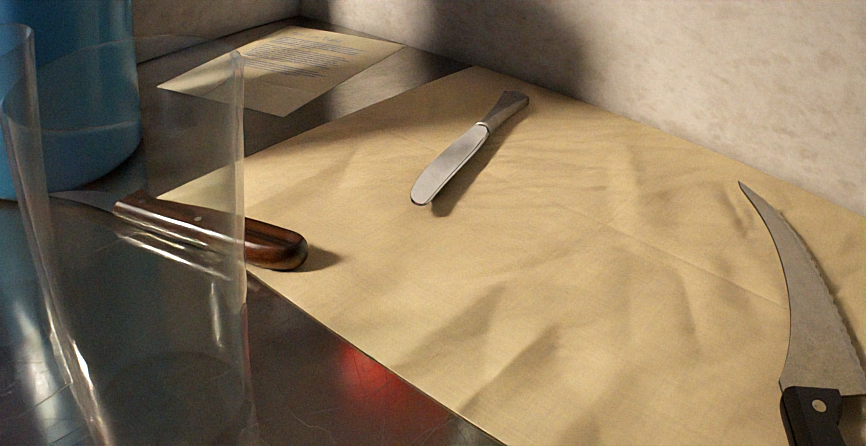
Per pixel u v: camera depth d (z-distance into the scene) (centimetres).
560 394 23.9
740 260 32.0
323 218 33.1
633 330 27.1
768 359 25.6
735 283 30.2
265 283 28.5
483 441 22.0
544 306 28.2
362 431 22.1
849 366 23.7
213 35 58.0
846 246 33.8
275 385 23.5
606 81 47.0
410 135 41.8
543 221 34.0
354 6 60.6
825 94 36.6
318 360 24.8
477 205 35.0
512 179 37.6
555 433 22.3
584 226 33.8
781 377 23.3
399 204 34.6
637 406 23.4
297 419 22.3
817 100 37.1
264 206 33.7
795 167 39.5
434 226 33.0
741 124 41.3
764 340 26.7
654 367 25.2
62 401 21.5
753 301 29.0
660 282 30.0
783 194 38.7
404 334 26.2
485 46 52.9
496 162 39.3
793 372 23.5
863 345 26.3
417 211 34.1
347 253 30.7
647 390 24.1
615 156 41.2
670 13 42.2
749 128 41.0
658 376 24.8
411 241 31.8
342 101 46.3
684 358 25.7
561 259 31.2
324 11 63.4
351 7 60.9
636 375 24.8
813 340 25.2
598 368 25.1
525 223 33.7
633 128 45.3
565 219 34.3
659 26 43.0
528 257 31.2
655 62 44.1
